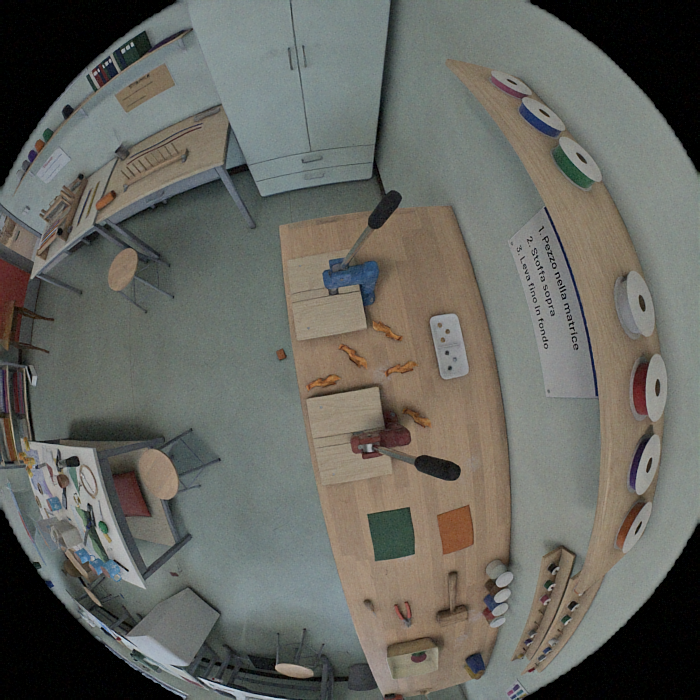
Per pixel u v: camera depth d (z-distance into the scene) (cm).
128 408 164.5
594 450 40.3
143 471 116.8
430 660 62.9
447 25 36.8
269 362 171.5
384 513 76.0
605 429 22.4
